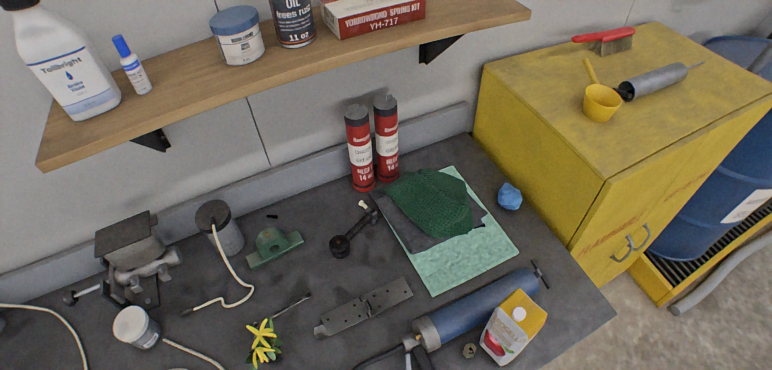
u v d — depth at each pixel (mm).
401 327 778
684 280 1587
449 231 861
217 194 881
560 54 1008
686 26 1323
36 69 433
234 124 800
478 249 882
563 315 776
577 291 809
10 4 384
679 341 1555
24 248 743
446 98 1037
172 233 893
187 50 616
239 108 778
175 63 592
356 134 848
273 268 870
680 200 1228
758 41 1302
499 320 609
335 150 957
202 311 804
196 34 627
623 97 886
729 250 1671
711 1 1276
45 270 778
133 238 698
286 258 885
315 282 846
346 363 734
